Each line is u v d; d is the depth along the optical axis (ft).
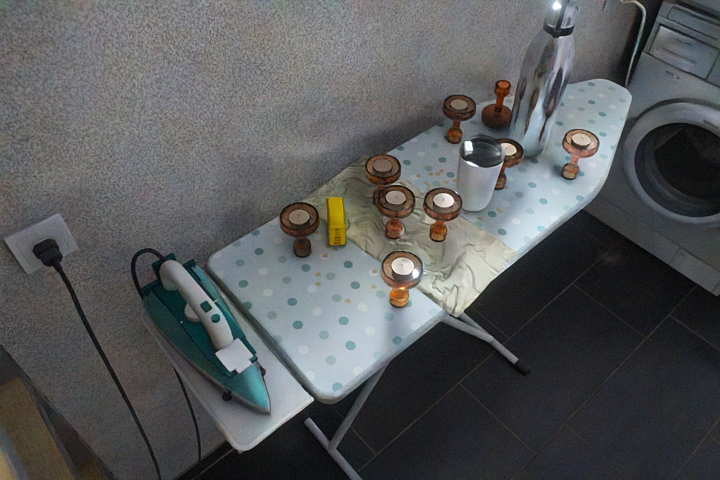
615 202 7.336
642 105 6.403
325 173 4.166
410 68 4.113
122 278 3.442
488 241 3.671
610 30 5.971
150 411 4.442
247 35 3.030
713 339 6.553
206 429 5.192
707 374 6.265
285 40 3.217
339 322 3.276
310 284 3.449
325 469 5.580
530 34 4.946
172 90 2.921
